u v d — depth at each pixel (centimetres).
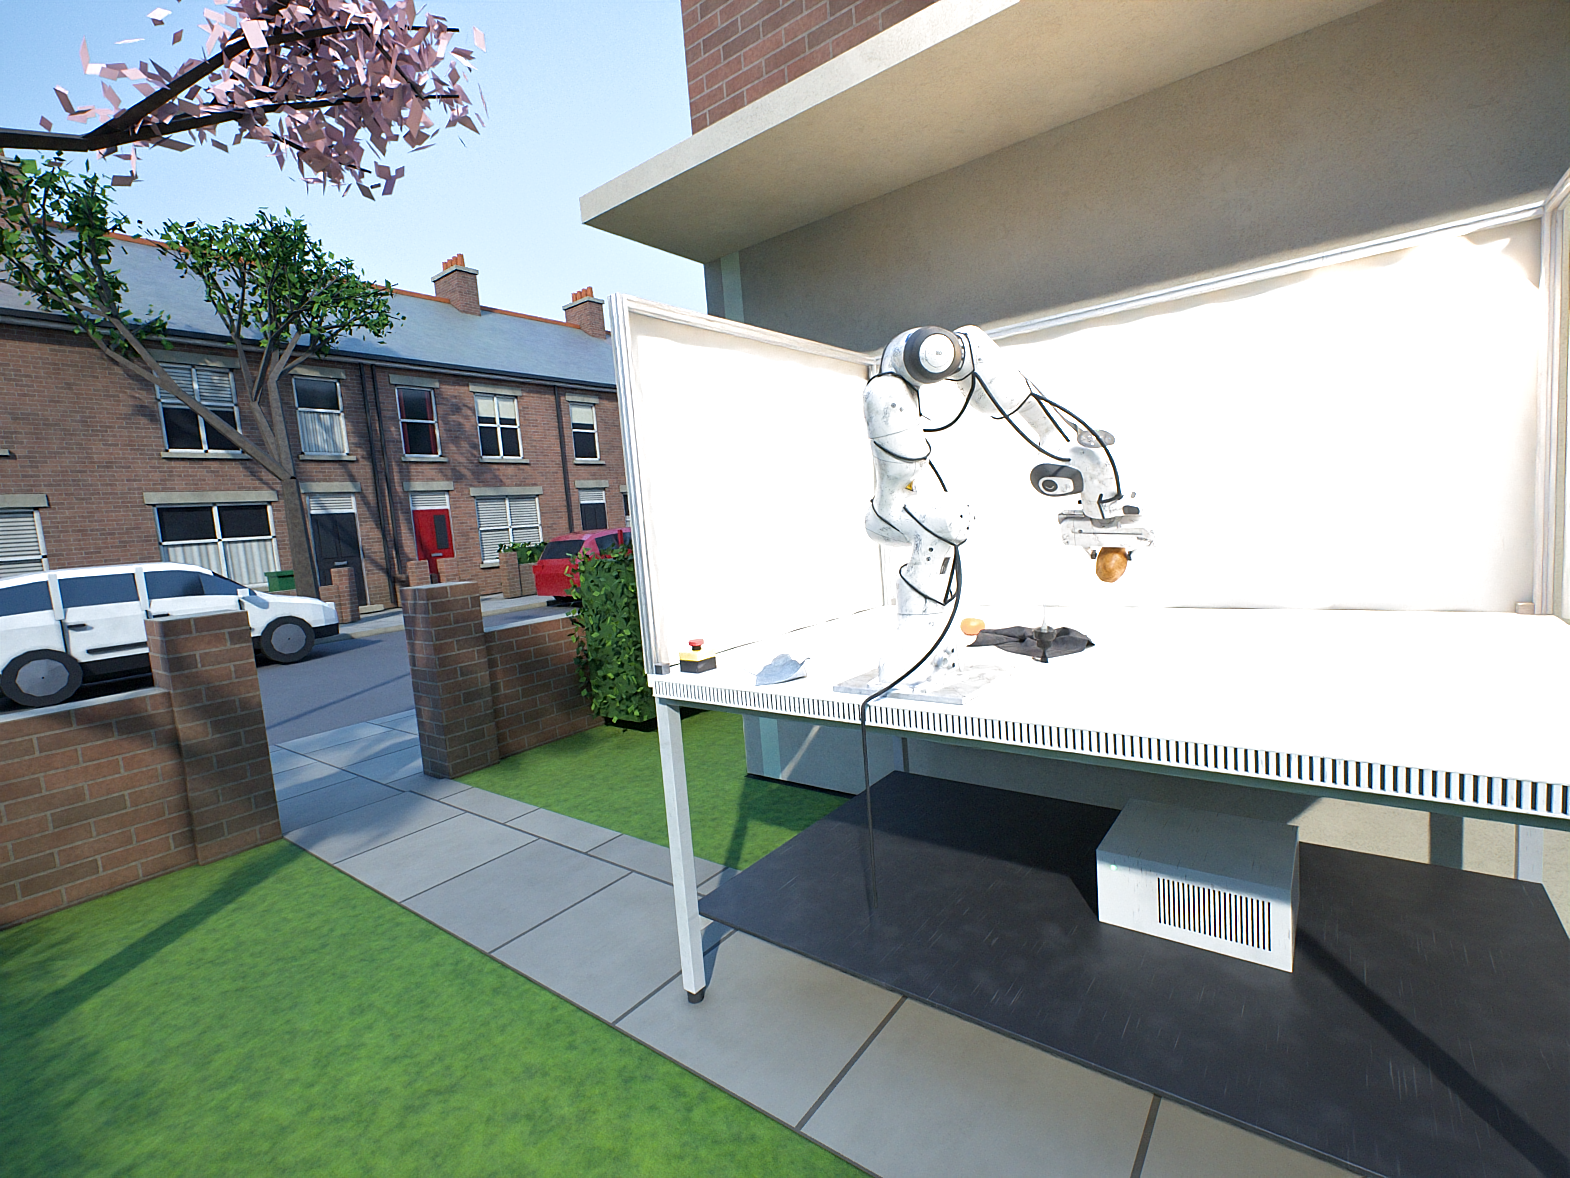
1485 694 115.6
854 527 268.4
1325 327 192.1
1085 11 183.1
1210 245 217.7
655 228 294.5
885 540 152.4
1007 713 126.7
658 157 255.5
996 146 249.1
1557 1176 103.5
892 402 138.4
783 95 221.3
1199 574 217.6
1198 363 210.8
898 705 137.9
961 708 132.1
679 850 188.1
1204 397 210.9
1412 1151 109.0
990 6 181.6
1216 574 214.9
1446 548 183.0
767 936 178.8
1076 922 174.3
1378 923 164.6
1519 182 177.6
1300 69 200.0
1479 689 118.4
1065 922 174.7
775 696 156.0
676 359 195.7
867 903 190.2
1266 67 204.4
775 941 176.6
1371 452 190.1
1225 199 214.1
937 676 144.6
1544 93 173.3
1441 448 181.1
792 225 302.5
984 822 232.7
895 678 143.0
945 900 188.6
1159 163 223.1
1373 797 97.2
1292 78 201.3
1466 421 177.7
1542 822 87.4
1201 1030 136.6
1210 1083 124.4
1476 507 178.3
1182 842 172.4
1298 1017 137.9
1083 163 235.9
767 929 181.8
